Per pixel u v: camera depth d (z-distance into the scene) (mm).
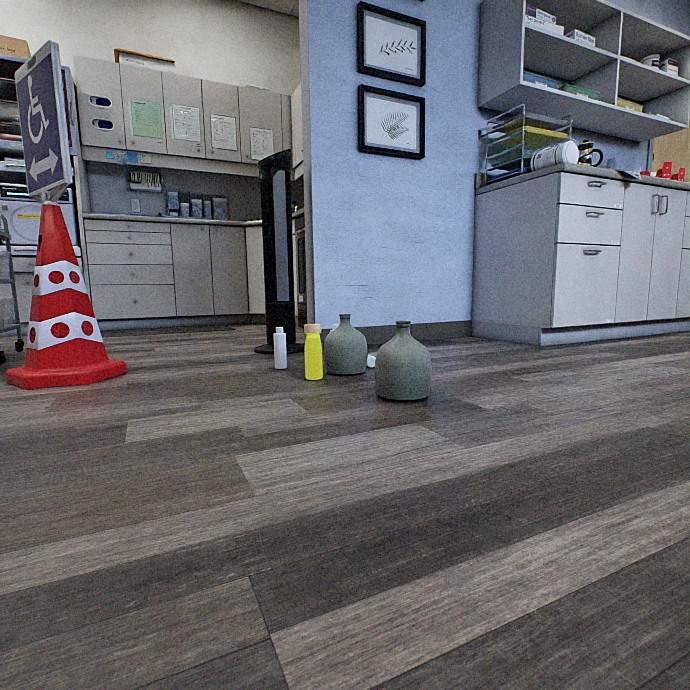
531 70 2613
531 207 2190
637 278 2378
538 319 2202
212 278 3605
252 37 4086
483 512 602
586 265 2179
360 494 660
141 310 3399
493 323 2493
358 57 2124
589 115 2632
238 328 3447
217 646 383
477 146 2521
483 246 2520
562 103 2451
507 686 341
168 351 2220
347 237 2229
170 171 3921
